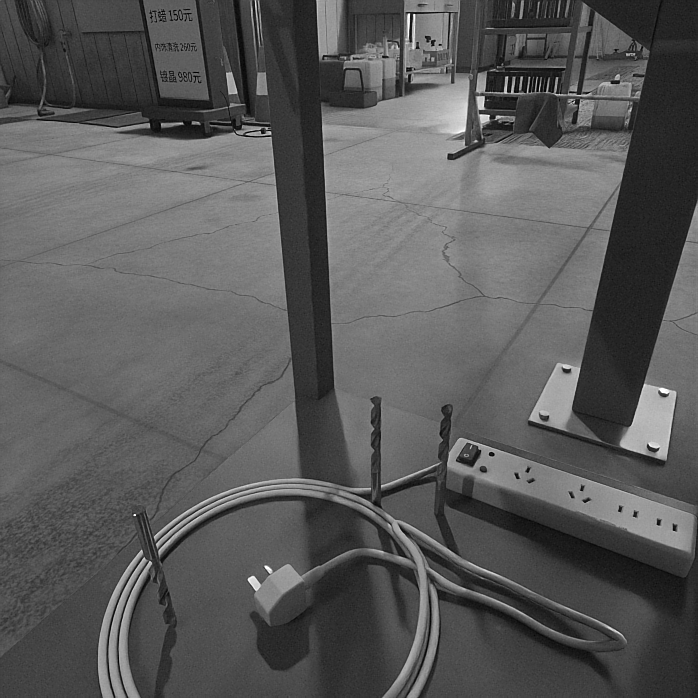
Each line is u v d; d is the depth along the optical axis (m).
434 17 7.274
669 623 0.445
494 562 0.499
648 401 1.022
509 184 2.417
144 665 0.426
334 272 1.608
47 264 1.718
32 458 0.938
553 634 0.433
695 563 0.494
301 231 0.611
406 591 0.476
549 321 1.317
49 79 5.243
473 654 0.427
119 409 1.053
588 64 8.402
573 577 0.484
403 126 3.825
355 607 0.464
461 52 7.471
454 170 2.667
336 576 0.491
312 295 0.647
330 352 0.716
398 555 0.508
